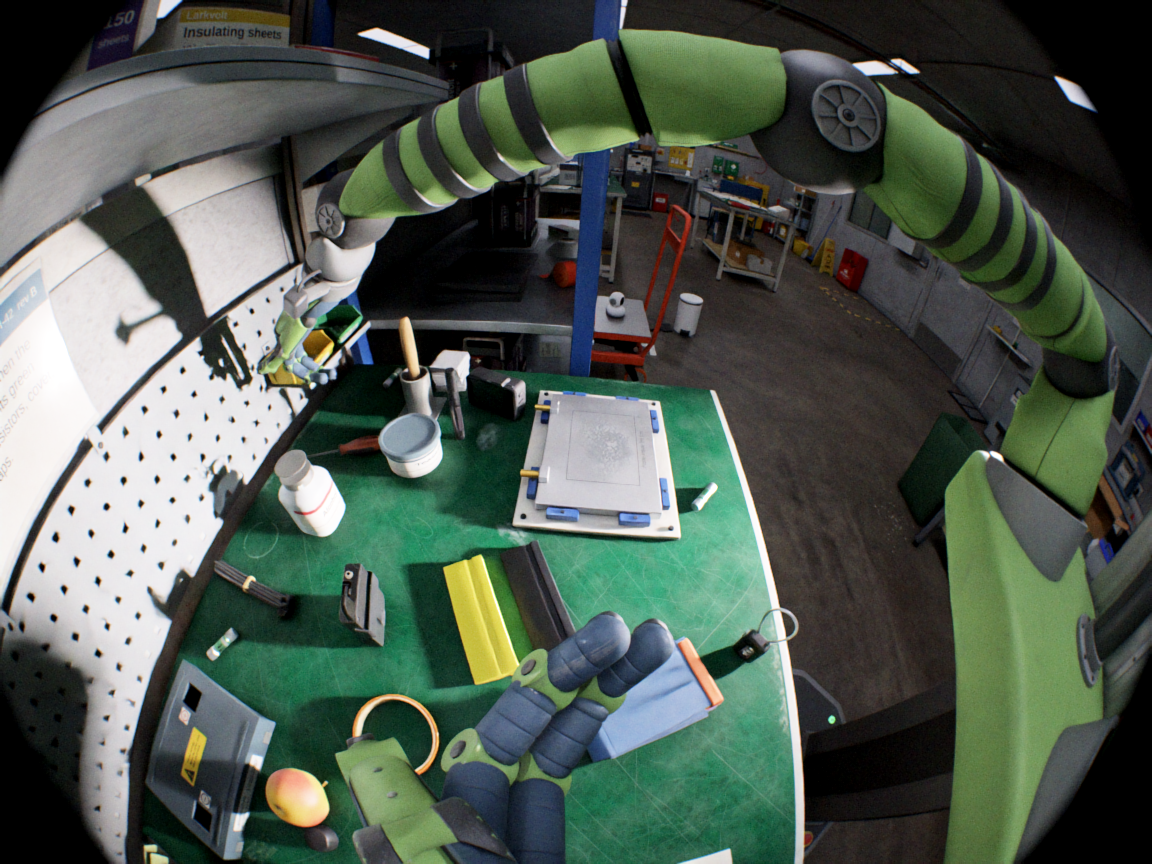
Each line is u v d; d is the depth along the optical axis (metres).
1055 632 0.093
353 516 0.458
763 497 1.587
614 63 0.145
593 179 0.516
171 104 0.065
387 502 0.481
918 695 0.371
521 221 1.046
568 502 0.475
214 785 0.148
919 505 1.451
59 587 0.102
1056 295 0.095
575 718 0.094
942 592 1.140
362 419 0.601
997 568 0.165
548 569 0.414
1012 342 1.890
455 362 0.651
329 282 0.313
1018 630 0.115
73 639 0.101
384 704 0.294
